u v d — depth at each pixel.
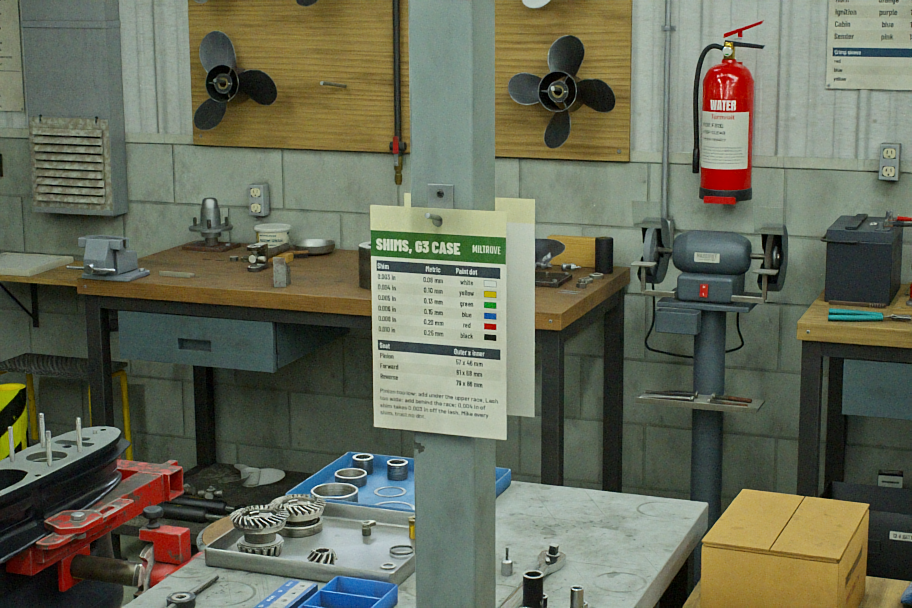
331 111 5.254
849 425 4.876
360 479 2.931
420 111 1.439
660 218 4.680
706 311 4.649
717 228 4.903
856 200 4.743
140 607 2.407
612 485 5.090
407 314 1.471
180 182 5.523
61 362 5.590
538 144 5.029
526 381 1.527
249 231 5.466
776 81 4.765
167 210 5.562
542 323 4.391
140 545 5.249
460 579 1.514
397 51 5.109
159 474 2.912
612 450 5.068
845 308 4.404
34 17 5.495
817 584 2.457
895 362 4.214
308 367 5.486
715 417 4.711
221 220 5.496
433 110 1.435
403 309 1.471
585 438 5.183
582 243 4.990
